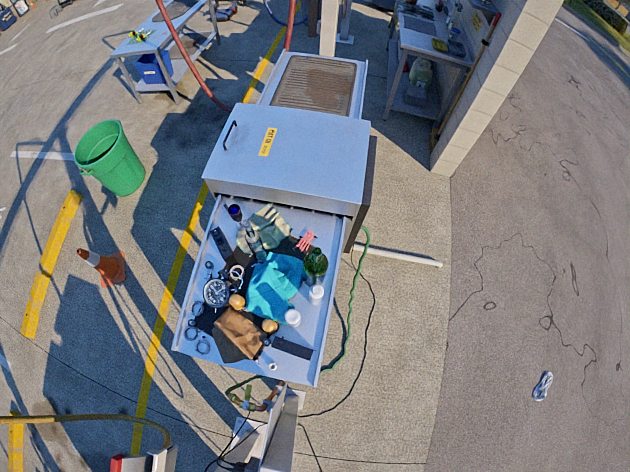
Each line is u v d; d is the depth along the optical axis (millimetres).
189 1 2404
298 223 1194
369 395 1746
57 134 2636
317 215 1210
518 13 946
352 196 1070
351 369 1813
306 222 1197
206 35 2928
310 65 1595
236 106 1245
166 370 1764
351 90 1504
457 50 1824
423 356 1843
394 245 2152
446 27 1993
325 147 1155
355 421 1677
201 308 1036
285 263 1118
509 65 1253
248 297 1027
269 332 979
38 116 2825
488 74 1374
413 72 2458
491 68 1329
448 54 1787
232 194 1193
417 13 2047
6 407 1423
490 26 1436
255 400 1721
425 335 1899
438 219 2245
